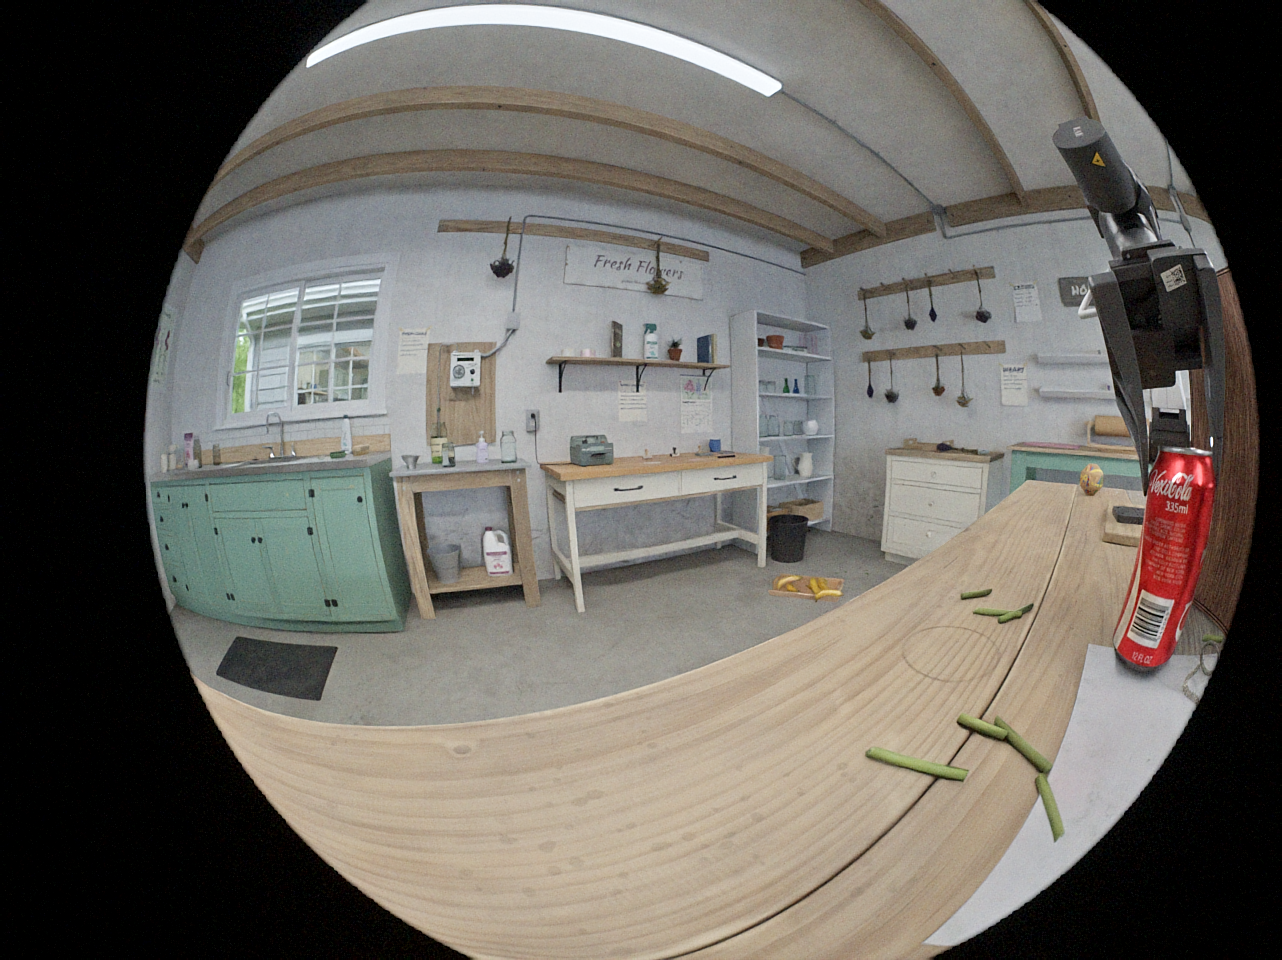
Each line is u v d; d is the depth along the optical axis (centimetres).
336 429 161.6
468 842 6.0
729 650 165.9
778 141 181.4
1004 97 84.5
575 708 15.6
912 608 24.4
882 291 289.2
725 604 215.1
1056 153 103.5
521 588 225.3
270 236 100.9
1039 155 115.4
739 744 13.5
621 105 144.4
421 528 194.2
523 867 5.7
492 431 220.7
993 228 193.2
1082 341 155.3
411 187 167.0
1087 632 14.1
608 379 263.1
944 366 253.1
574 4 66.3
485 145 154.7
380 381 177.4
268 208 87.5
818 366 352.8
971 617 21.3
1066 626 15.9
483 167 161.9
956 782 8.5
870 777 10.3
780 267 344.1
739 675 19.0
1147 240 8.0
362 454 150.5
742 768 12.0
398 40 42.3
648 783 11.1
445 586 178.7
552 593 222.6
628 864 6.9
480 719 101.7
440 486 172.1
